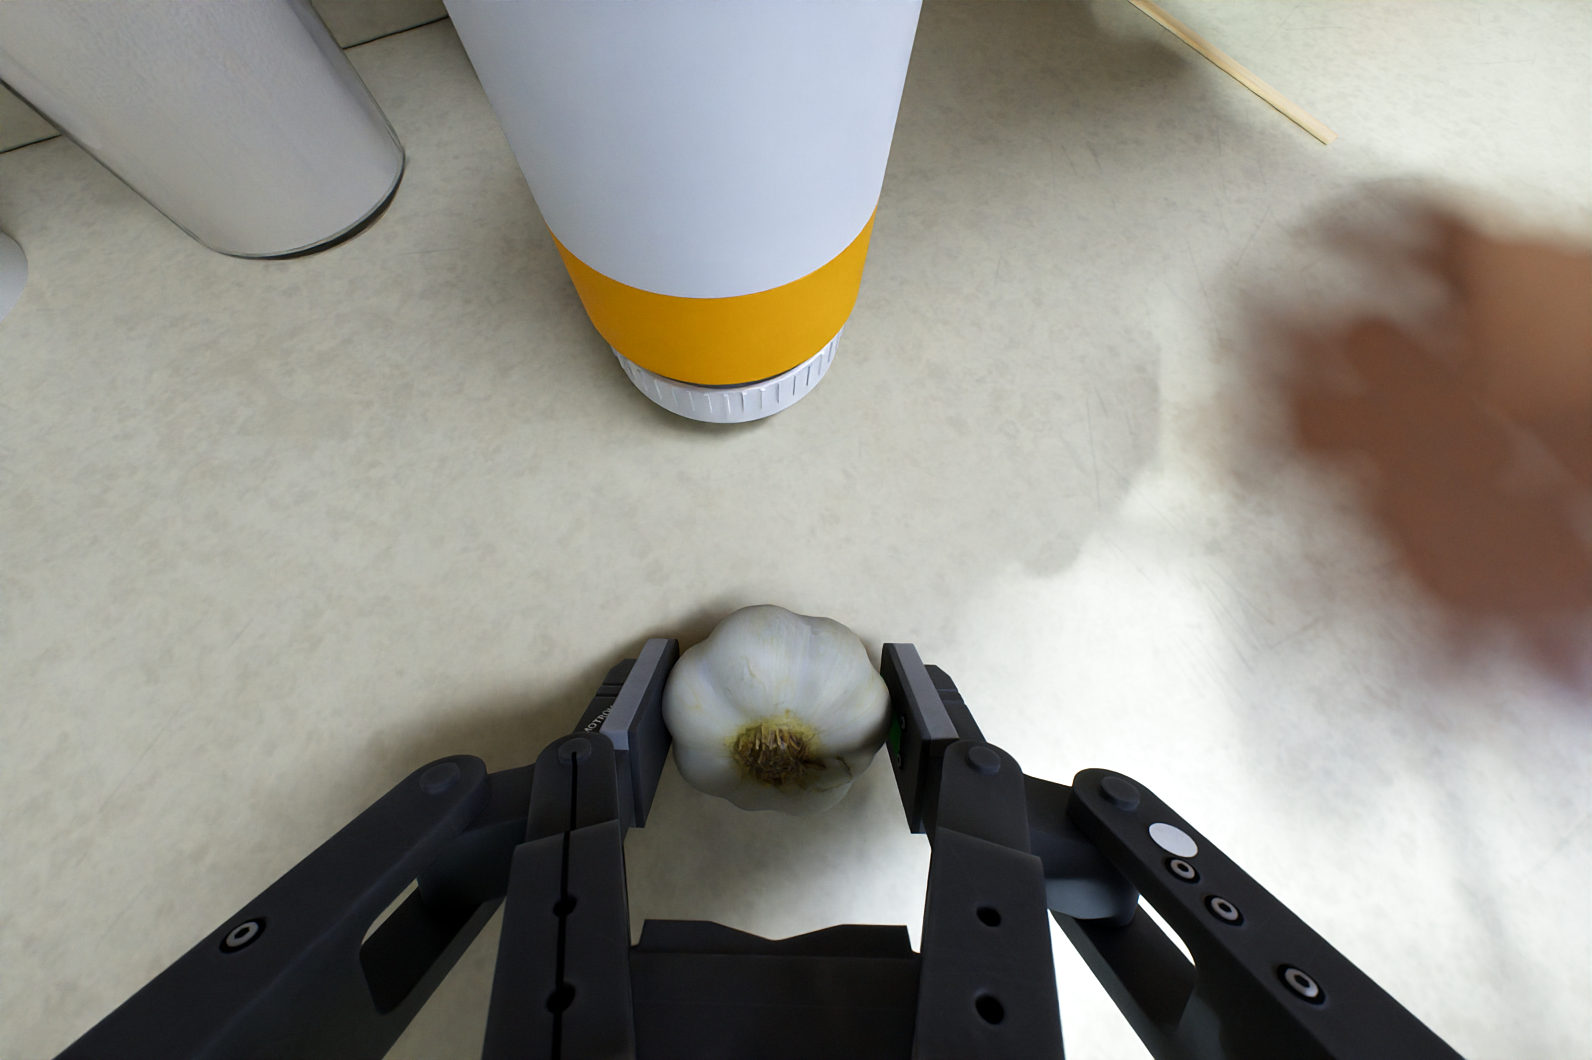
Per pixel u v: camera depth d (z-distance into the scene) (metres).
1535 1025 0.116
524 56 0.061
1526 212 0.194
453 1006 0.113
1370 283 0.182
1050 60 0.216
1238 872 0.064
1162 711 0.135
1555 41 0.227
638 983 0.053
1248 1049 0.054
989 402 0.163
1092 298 0.177
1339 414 0.165
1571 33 0.229
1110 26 0.224
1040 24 0.224
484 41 0.063
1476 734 0.135
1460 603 0.146
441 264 0.176
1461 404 0.167
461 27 0.065
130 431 0.154
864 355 0.168
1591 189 0.199
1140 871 0.066
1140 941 0.075
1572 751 0.134
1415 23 0.229
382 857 0.065
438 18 0.215
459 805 0.073
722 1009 0.051
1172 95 0.211
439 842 0.070
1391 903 0.122
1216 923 0.058
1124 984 0.070
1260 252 0.185
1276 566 0.148
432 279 0.174
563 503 0.150
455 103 0.201
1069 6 0.228
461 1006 0.113
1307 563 0.149
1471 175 0.200
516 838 0.077
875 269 0.179
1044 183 0.194
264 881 0.119
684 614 0.141
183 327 0.166
